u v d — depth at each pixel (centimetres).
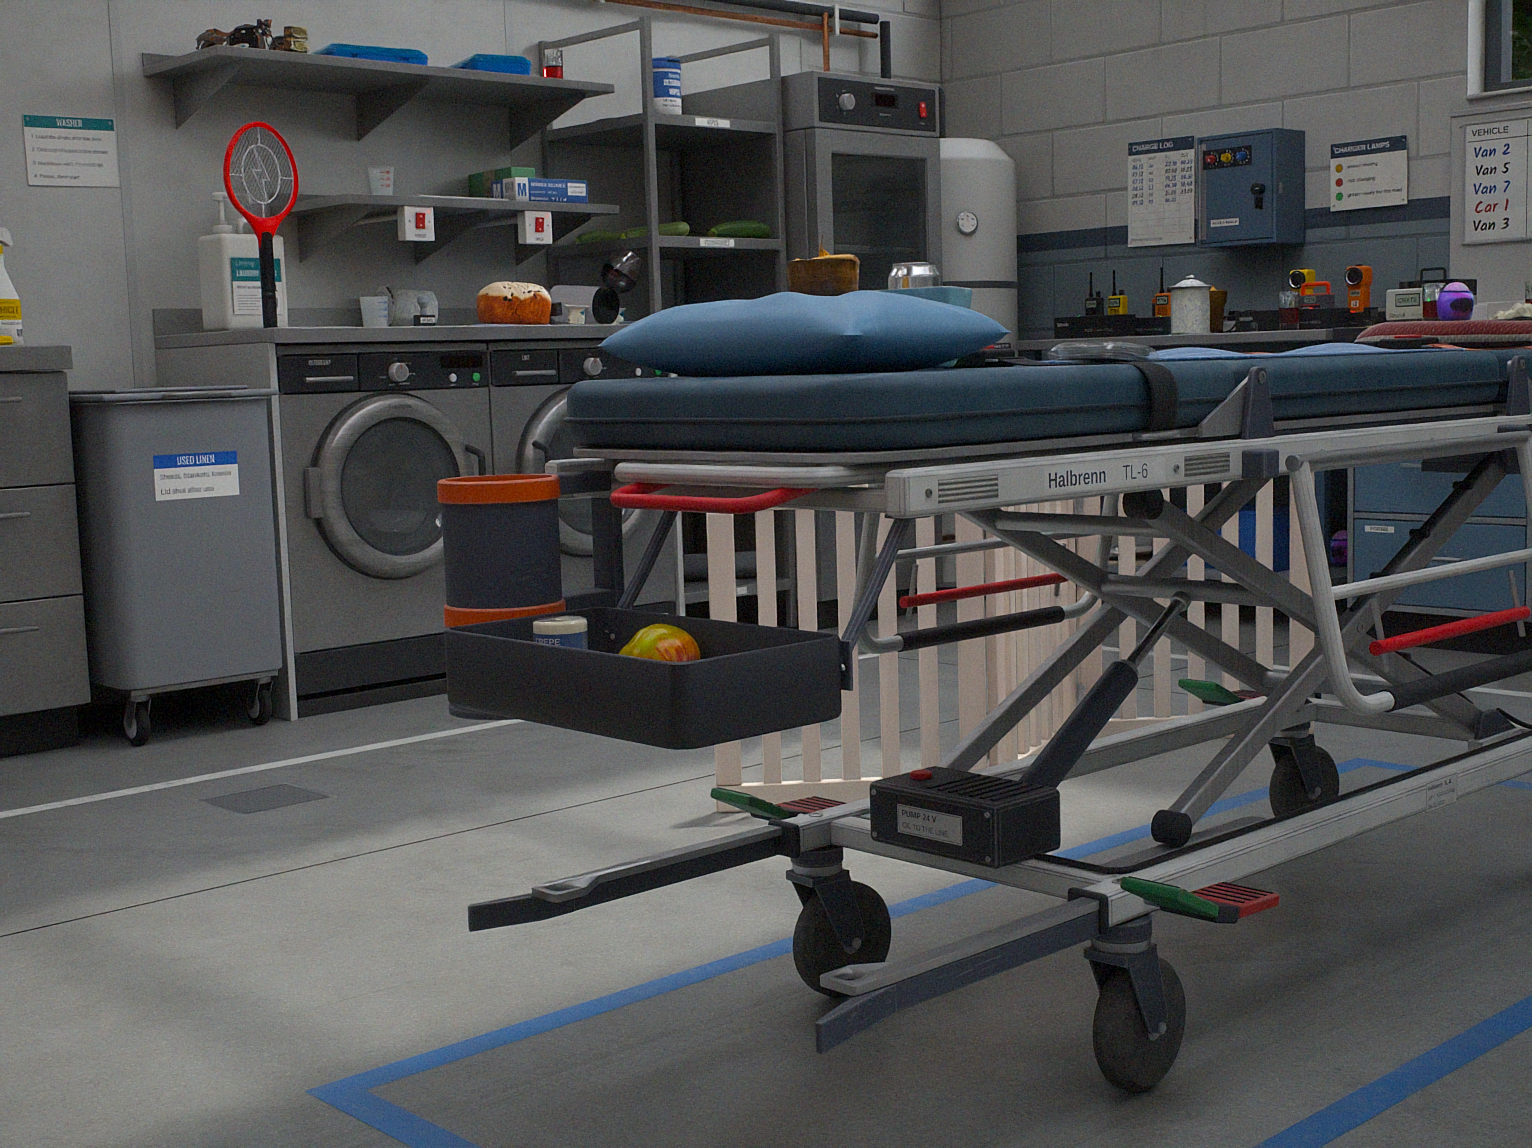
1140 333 582.9
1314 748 312.5
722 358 191.1
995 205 618.5
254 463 431.7
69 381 467.3
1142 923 200.9
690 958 259.2
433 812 350.3
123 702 481.7
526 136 545.8
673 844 321.4
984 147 618.7
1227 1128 197.1
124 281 475.3
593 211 524.8
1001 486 179.2
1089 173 635.5
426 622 473.5
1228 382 208.4
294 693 448.5
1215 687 306.0
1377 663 253.1
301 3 503.9
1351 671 471.5
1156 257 619.5
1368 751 378.0
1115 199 628.8
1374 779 353.5
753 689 160.3
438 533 470.7
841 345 179.0
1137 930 200.6
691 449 190.6
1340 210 569.4
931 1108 204.8
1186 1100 204.8
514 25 550.8
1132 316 585.6
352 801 361.4
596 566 207.5
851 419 172.8
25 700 410.6
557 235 539.8
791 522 570.5
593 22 570.3
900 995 177.3
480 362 479.2
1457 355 245.3
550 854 317.2
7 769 401.7
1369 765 365.2
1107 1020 202.2
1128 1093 207.2
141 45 474.5
